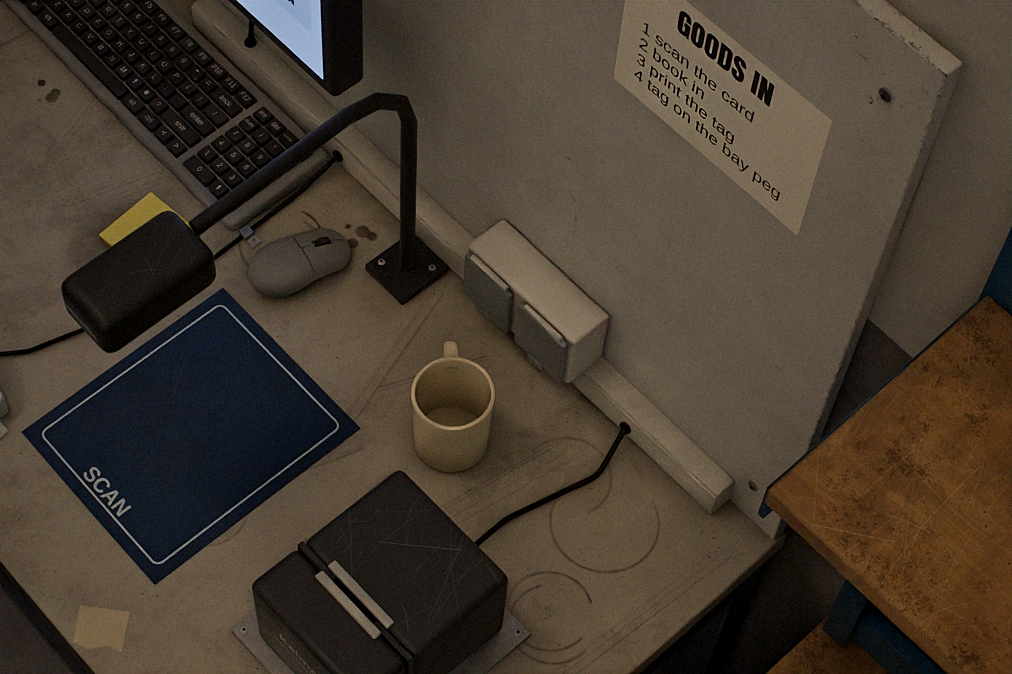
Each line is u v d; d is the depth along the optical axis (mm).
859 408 1339
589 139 1718
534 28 1677
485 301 1945
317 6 1749
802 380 1680
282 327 2000
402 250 2001
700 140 1579
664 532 1903
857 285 1528
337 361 1983
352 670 1678
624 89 1623
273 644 1785
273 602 1707
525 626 1843
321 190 2092
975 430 1314
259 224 2059
